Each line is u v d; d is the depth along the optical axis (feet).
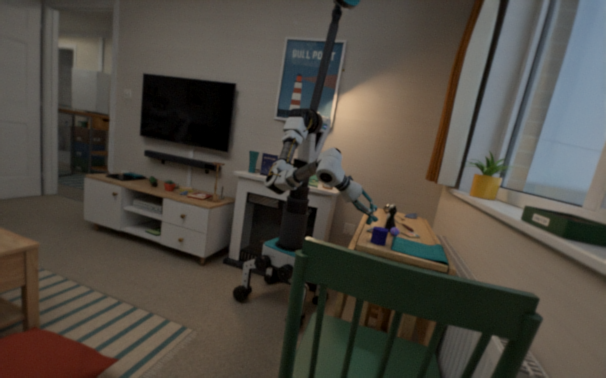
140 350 4.203
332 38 5.034
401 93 6.499
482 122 4.837
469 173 4.998
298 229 5.602
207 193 7.994
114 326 4.589
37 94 9.584
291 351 1.858
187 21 7.882
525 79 4.431
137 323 4.747
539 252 2.240
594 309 1.591
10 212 8.392
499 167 3.849
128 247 7.468
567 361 1.701
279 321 5.473
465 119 4.767
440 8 6.051
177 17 7.959
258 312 5.645
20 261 3.769
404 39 6.334
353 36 6.644
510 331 1.406
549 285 2.032
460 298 1.424
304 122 4.633
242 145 7.873
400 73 6.450
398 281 1.483
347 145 7.019
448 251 3.976
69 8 9.274
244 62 7.537
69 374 3.173
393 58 6.452
